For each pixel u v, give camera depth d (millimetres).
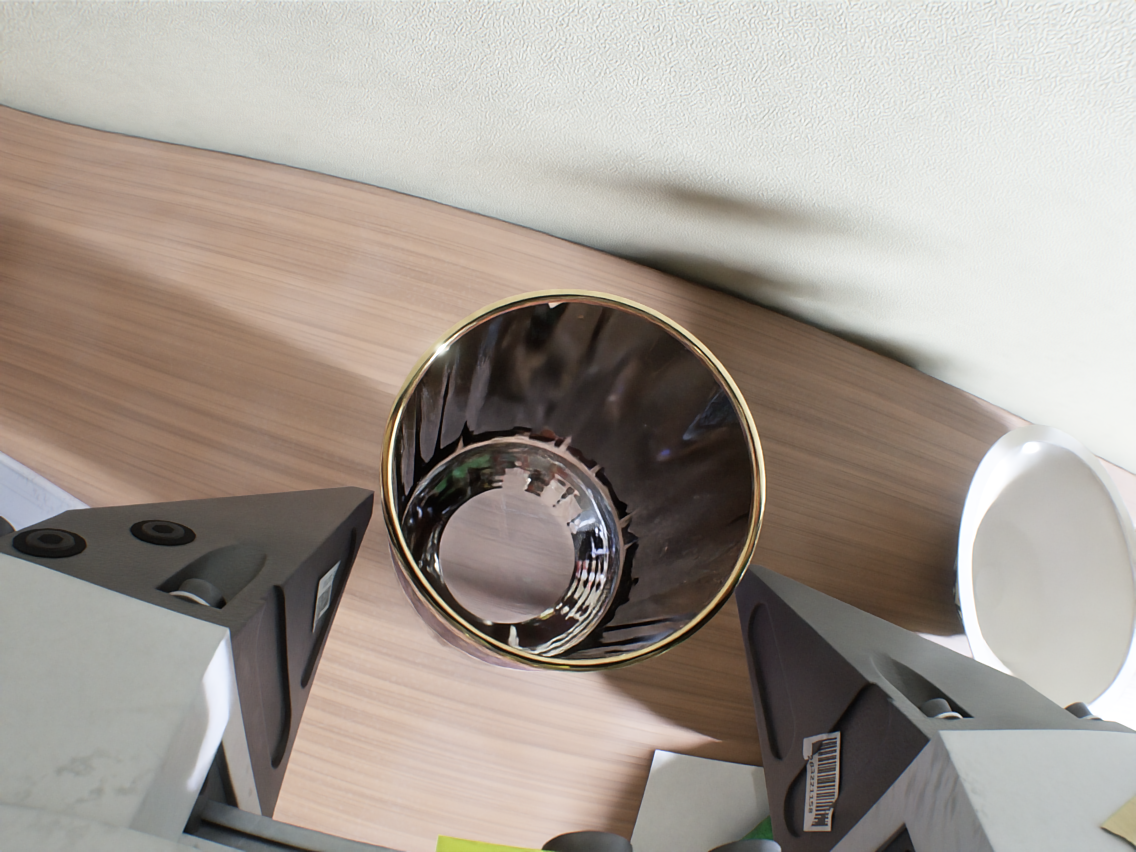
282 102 232
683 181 233
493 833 213
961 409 296
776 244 252
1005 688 76
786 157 205
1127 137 144
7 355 221
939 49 143
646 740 232
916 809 57
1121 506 244
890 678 80
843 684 79
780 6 149
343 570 103
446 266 266
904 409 289
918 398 292
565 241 279
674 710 236
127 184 250
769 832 214
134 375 231
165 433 228
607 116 210
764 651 106
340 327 251
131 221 246
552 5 169
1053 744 58
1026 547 274
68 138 250
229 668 51
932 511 278
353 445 241
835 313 285
